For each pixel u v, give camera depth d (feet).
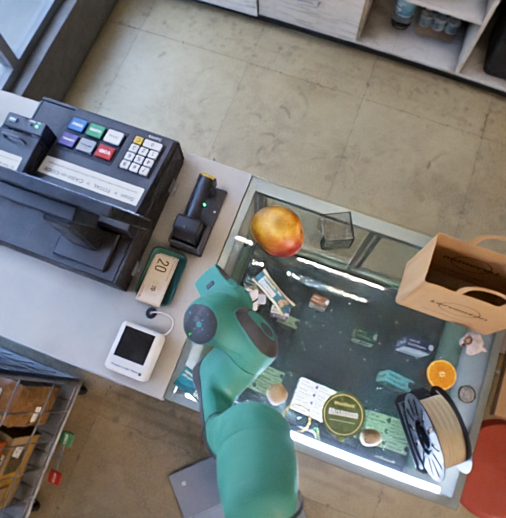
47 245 4.218
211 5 8.775
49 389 6.137
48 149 4.297
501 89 7.865
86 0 7.916
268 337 2.989
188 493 6.715
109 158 4.237
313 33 8.523
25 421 5.739
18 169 4.050
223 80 8.379
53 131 4.493
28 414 5.737
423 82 8.316
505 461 4.894
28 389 5.598
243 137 8.105
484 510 4.779
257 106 8.245
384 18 8.197
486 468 4.882
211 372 3.039
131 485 6.787
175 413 7.022
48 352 4.331
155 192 4.327
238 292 3.278
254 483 2.025
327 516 6.651
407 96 8.251
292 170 7.944
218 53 8.518
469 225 7.664
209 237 4.577
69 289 4.472
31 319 4.407
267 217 4.250
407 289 4.057
